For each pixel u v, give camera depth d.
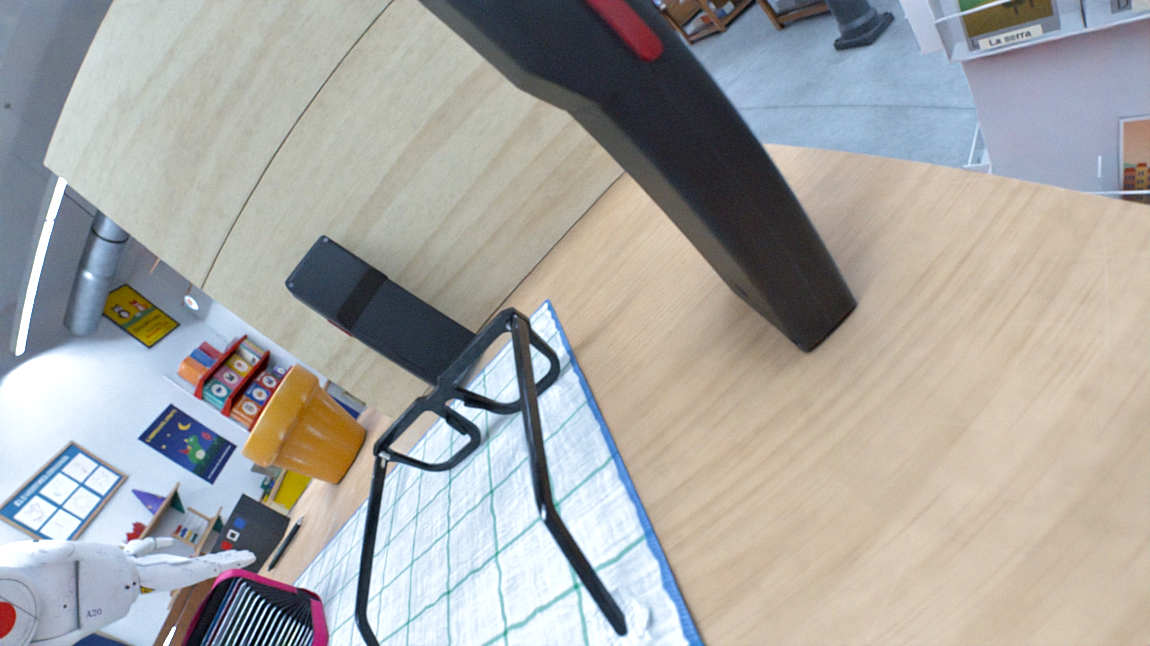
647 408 0.167
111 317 2.715
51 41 1.282
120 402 2.376
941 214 0.108
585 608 0.125
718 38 4.022
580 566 0.113
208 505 2.477
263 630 0.234
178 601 0.535
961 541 0.064
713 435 0.135
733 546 0.105
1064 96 0.325
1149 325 0.051
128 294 3.012
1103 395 0.054
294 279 0.301
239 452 3.037
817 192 0.162
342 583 0.290
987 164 0.479
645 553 0.123
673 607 0.103
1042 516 0.054
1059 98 0.331
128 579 0.281
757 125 2.196
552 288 0.326
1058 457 0.056
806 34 2.429
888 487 0.083
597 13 0.072
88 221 2.420
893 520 0.077
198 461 2.650
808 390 0.117
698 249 0.150
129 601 0.275
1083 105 0.314
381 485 0.229
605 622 0.113
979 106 0.423
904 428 0.087
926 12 0.377
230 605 0.244
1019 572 0.052
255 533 0.597
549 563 0.151
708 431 0.137
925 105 1.256
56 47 1.330
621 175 0.370
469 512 0.216
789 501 0.101
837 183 0.155
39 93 1.396
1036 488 0.057
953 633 0.055
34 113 1.436
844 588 0.077
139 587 0.295
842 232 0.139
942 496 0.072
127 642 1.447
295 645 0.247
